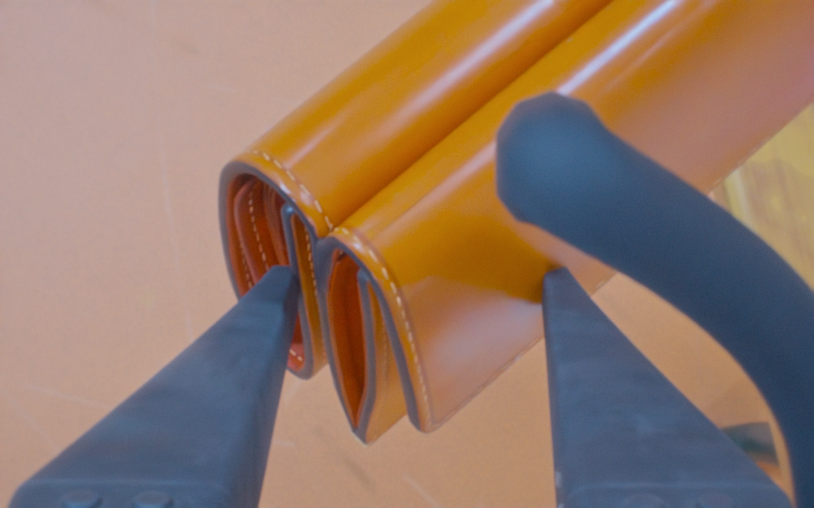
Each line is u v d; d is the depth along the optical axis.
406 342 0.325
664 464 0.260
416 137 0.325
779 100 0.366
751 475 0.256
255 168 0.322
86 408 1.345
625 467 0.259
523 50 0.331
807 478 0.156
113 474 0.258
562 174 0.122
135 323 1.347
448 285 0.323
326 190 0.320
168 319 1.348
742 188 0.592
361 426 0.376
